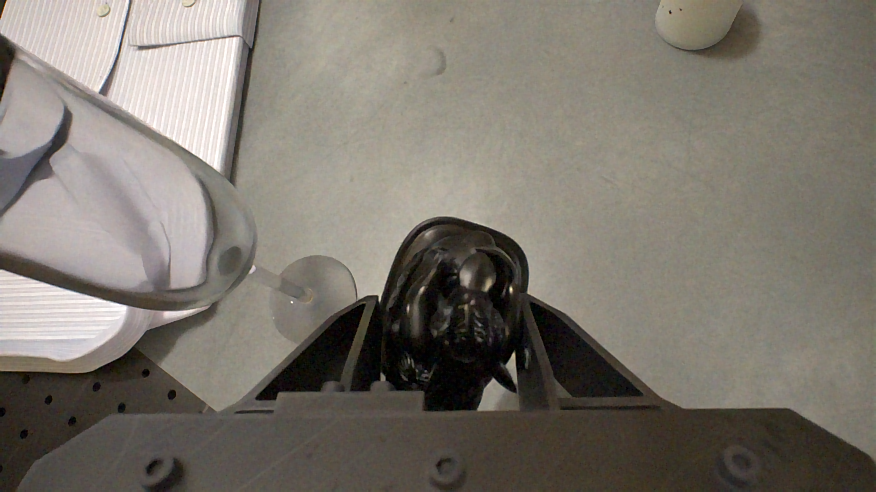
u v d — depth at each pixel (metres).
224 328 0.317
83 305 0.326
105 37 0.389
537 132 0.318
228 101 0.351
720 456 0.064
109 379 0.321
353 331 0.135
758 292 0.267
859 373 0.248
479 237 0.129
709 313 0.268
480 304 0.107
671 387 0.261
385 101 0.345
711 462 0.065
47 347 0.303
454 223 0.150
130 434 0.069
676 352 0.266
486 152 0.320
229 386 0.305
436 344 0.108
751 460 0.062
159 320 0.310
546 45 0.335
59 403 0.323
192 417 0.071
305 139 0.348
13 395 0.331
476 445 0.067
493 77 0.335
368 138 0.339
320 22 0.376
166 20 0.376
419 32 0.357
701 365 0.262
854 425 0.242
